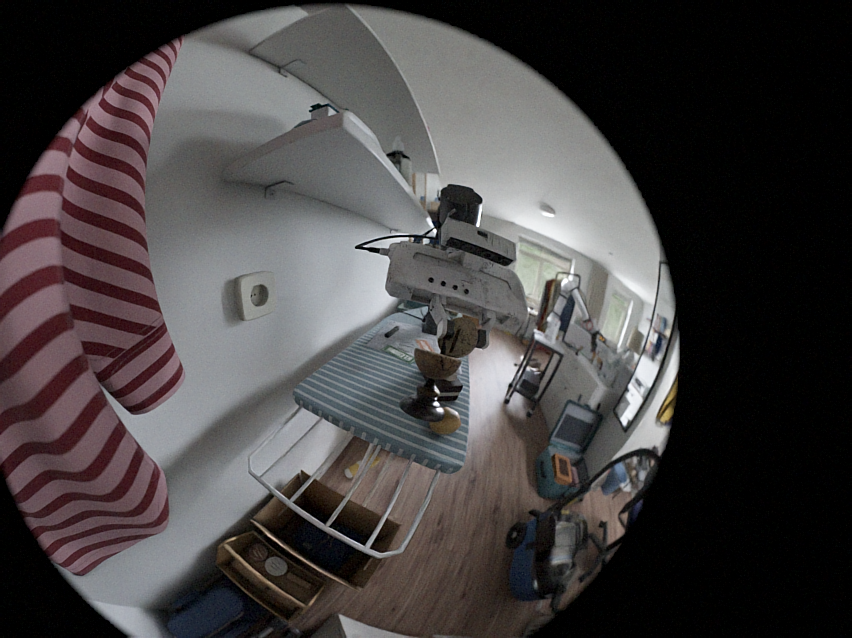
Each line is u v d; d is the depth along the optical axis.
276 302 0.363
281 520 0.656
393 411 0.339
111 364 0.086
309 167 0.187
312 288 0.467
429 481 0.924
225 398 0.342
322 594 0.402
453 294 0.188
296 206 0.331
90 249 0.053
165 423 0.238
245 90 0.102
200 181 0.168
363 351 0.533
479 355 2.314
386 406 0.351
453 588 0.319
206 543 0.338
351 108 0.253
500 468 0.882
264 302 0.343
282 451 0.574
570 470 0.486
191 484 0.294
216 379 0.315
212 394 0.314
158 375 0.125
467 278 0.190
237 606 0.218
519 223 2.158
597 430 0.436
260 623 0.217
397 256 0.211
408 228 0.664
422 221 0.475
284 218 0.322
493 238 0.139
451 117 0.547
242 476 0.436
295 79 0.130
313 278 0.458
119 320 0.089
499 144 0.582
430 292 0.208
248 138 0.178
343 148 0.134
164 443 0.238
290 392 0.522
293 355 0.487
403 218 0.487
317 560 0.530
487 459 0.975
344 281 0.582
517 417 1.261
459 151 0.989
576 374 0.788
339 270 0.540
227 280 0.278
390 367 0.467
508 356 2.319
